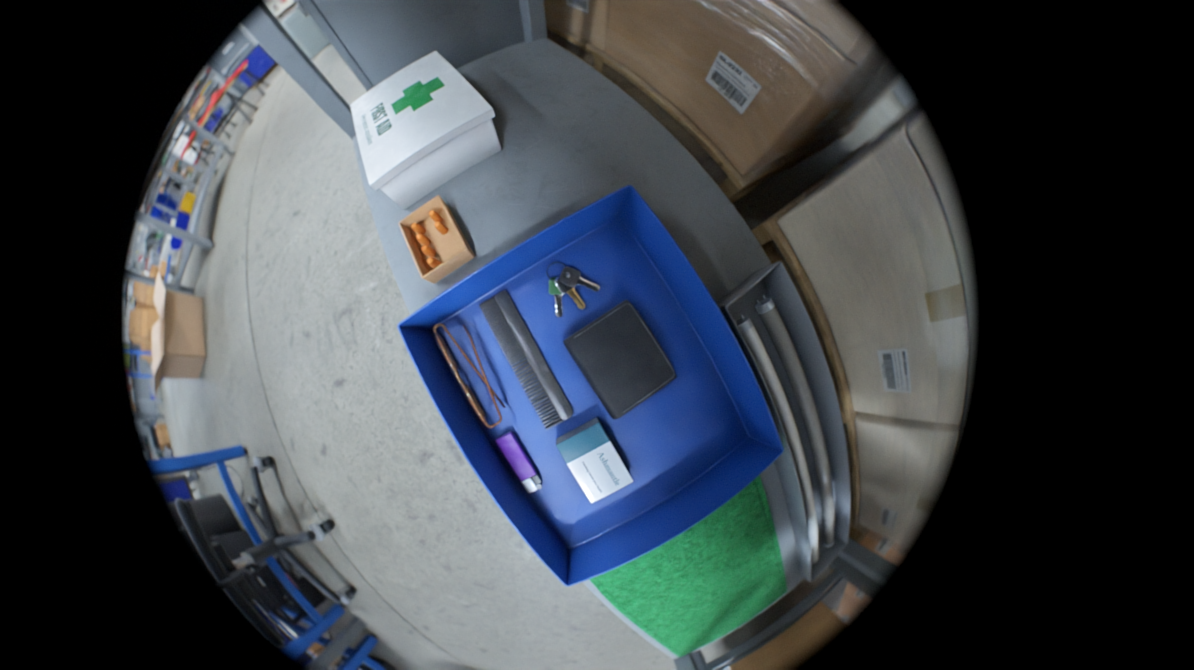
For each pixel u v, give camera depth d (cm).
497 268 26.4
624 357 27.4
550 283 30.5
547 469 28.2
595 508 27.2
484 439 27.9
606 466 25.7
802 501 20.5
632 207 27.1
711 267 30.2
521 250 25.6
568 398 29.1
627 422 28.3
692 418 27.8
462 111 26.1
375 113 27.7
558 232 26.5
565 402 28.6
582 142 33.4
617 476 25.5
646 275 30.2
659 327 29.4
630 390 27.0
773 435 21.3
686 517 21.7
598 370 27.4
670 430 27.9
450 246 32.3
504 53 37.8
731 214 30.8
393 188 28.9
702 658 20.7
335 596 34.9
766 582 21.9
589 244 31.1
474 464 22.7
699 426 27.6
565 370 29.5
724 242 30.4
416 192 32.2
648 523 24.2
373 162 26.1
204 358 58.4
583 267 30.8
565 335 30.0
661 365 27.1
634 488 27.2
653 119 33.5
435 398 23.7
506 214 32.6
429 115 26.5
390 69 34.1
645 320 29.6
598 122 33.8
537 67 36.5
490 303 30.5
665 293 29.8
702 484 25.0
